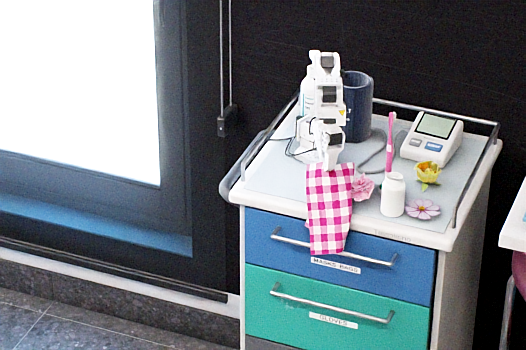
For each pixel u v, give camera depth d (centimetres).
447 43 318.4
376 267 293.4
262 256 303.6
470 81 321.1
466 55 318.1
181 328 394.5
